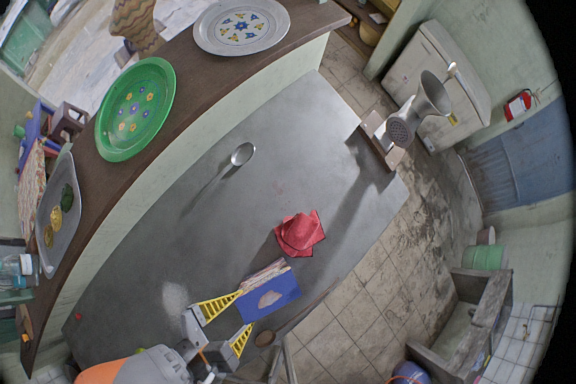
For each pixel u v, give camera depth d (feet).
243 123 2.121
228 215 1.979
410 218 4.806
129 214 1.737
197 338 0.888
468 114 2.886
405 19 2.871
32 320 0.853
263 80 1.793
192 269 1.895
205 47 1.215
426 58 3.225
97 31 6.155
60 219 1.063
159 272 1.879
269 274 1.448
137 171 1.190
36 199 2.298
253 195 2.011
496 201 3.867
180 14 5.871
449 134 3.846
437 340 4.135
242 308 1.238
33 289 0.941
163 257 1.903
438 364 2.581
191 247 1.927
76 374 1.553
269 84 1.928
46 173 4.598
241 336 1.165
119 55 5.580
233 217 1.977
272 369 4.202
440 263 4.607
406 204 4.863
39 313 0.901
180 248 1.922
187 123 1.261
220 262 1.912
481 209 4.796
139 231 1.935
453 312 4.304
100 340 1.686
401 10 2.776
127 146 1.175
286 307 1.857
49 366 1.573
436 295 4.454
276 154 2.075
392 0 3.017
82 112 4.811
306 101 2.175
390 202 2.023
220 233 1.953
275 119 2.133
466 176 5.071
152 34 4.475
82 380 0.337
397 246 4.692
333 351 4.281
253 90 1.821
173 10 5.944
